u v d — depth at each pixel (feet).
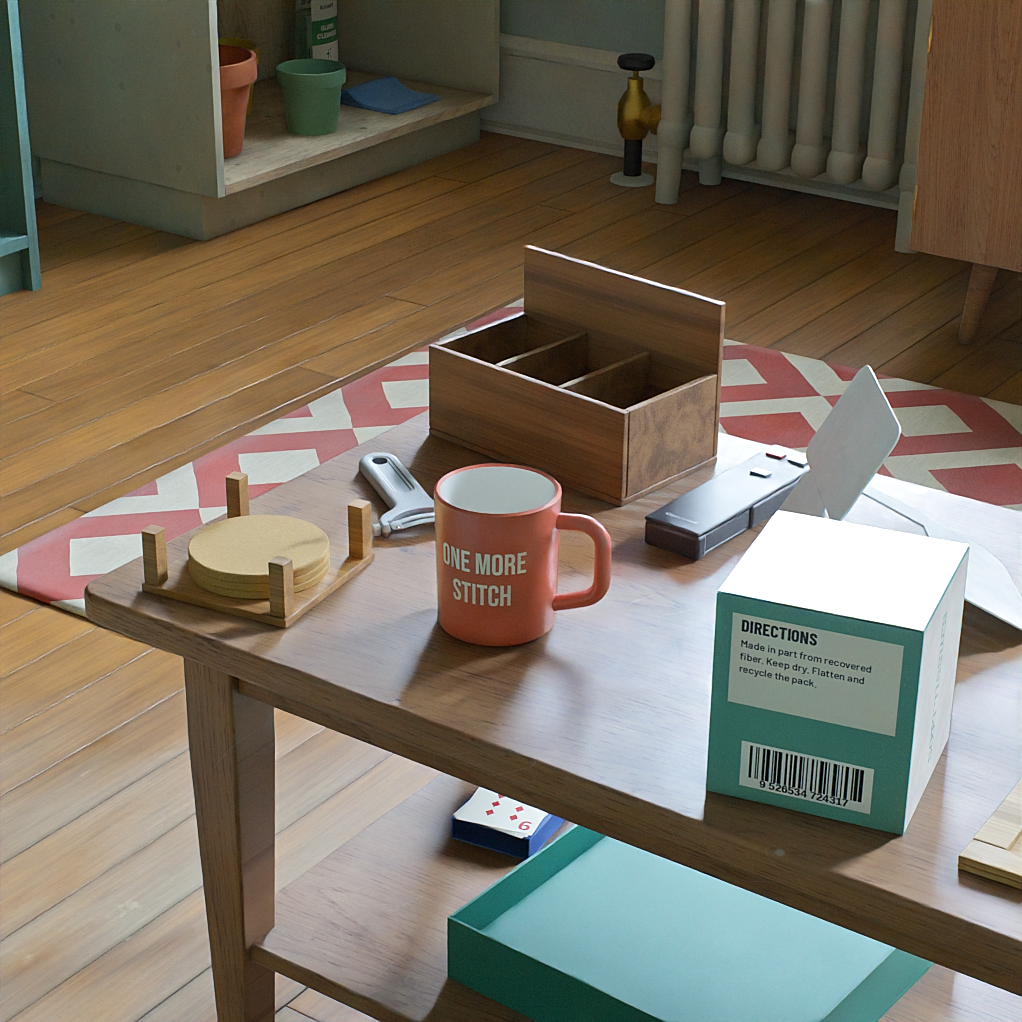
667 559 4.923
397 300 10.662
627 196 12.329
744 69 11.648
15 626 7.515
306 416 9.241
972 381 9.743
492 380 5.350
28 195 10.539
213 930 5.181
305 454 8.868
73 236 11.544
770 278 11.030
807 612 3.801
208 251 11.336
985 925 3.656
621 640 4.567
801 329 10.342
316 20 13.148
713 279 11.006
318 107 12.158
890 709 3.811
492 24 12.967
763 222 11.903
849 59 11.262
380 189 12.407
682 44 11.833
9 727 6.892
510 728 4.231
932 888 3.752
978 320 10.117
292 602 4.610
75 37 11.498
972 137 9.603
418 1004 4.956
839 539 4.055
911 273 11.126
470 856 5.504
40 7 11.573
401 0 13.299
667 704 4.323
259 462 8.789
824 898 3.820
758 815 3.957
